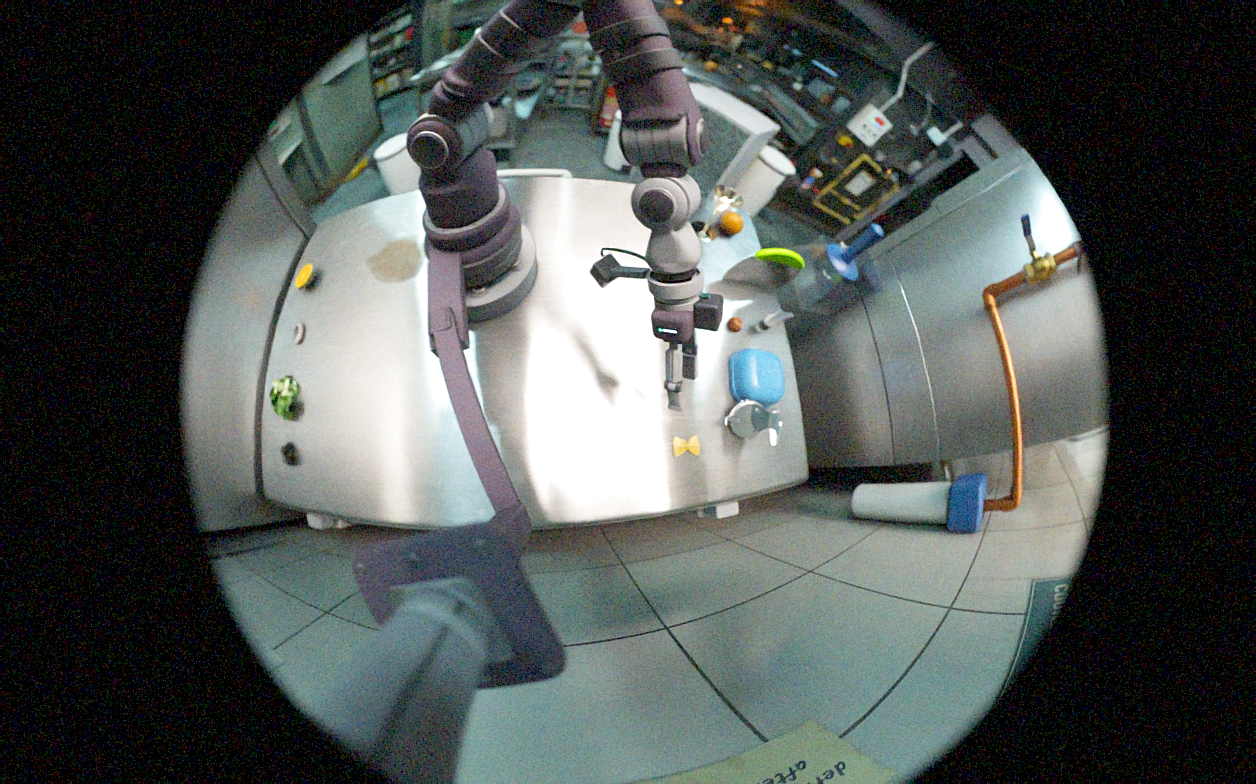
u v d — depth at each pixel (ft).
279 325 0.704
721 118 2.557
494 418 1.136
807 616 0.638
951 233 0.737
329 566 0.669
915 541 0.803
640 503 1.253
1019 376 0.498
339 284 0.927
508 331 1.218
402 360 1.035
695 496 1.334
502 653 0.186
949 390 0.964
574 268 1.368
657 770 0.192
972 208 0.520
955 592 0.358
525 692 0.407
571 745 0.254
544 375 1.234
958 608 0.290
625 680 0.491
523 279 1.129
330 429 0.836
